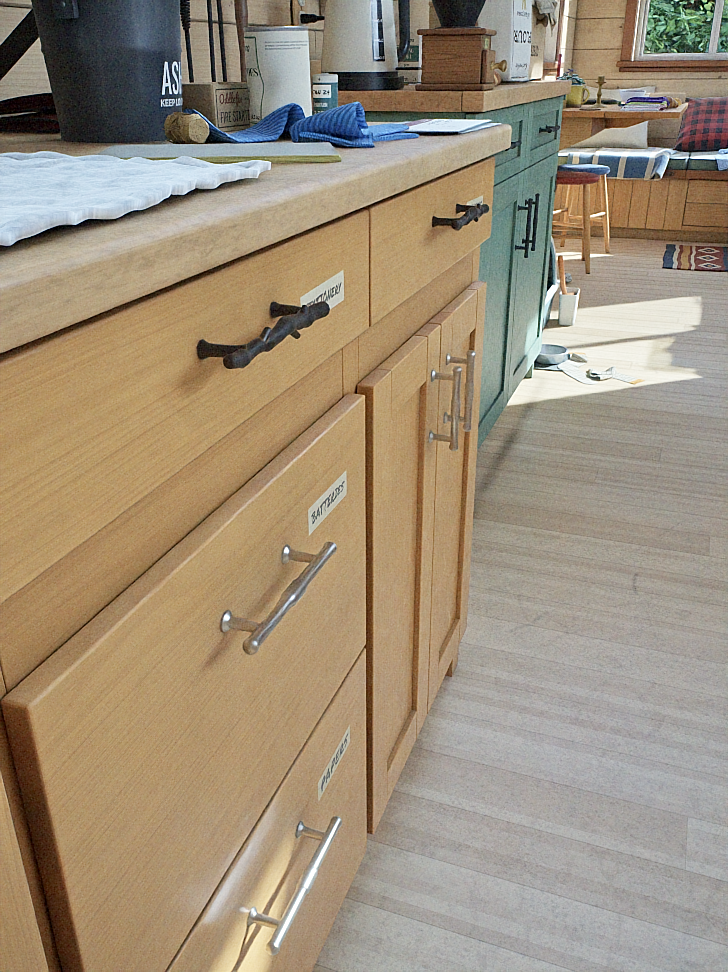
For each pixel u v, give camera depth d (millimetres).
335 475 752
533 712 1416
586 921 1072
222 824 637
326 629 790
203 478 573
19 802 443
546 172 2467
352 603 850
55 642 452
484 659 1543
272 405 656
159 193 479
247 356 495
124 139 907
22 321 350
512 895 1106
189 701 560
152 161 637
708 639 1593
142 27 868
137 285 420
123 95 887
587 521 2005
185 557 533
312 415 734
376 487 868
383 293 800
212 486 586
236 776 648
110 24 854
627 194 5072
